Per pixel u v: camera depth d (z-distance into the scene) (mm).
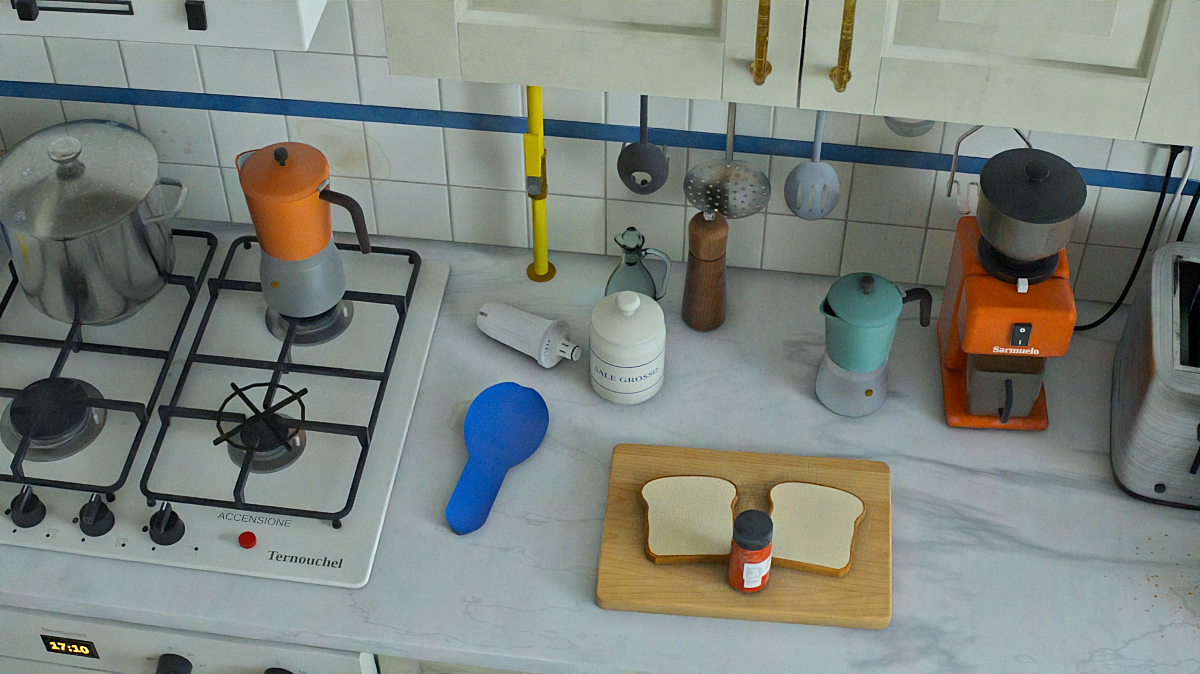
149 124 2194
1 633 1978
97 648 1968
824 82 1592
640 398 2077
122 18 1444
